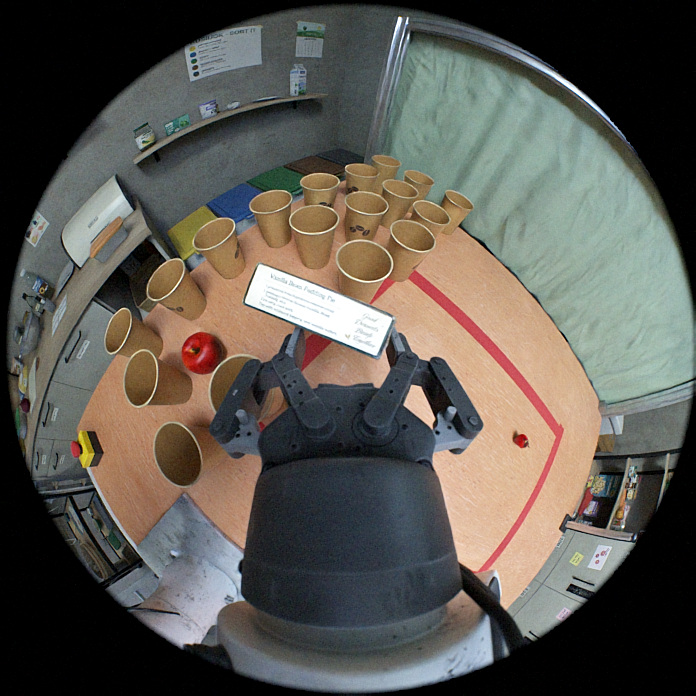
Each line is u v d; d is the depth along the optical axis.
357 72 0.561
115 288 0.546
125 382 0.193
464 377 0.378
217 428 0.080
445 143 0.350
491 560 0.247
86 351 0.394
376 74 0.539
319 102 0.775
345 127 1.059
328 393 0.105
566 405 0.393
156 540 0.175
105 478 0.193
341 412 0.095
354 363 0.361
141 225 0.404
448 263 0.469
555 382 0.410
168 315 0.342
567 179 0.193
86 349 0.391
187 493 0.245
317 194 0.360
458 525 0.282
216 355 0.293
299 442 0.081
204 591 0.121
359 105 0.827
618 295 0.232
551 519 0.279
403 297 0.416
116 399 0.265
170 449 0.205
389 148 0.459
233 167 0.864
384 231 0.475
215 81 0.272
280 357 0.125
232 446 0.085
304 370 0.347
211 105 0.358
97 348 0.450
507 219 0.413
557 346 0.451
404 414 0.094
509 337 0.426
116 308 0.499
